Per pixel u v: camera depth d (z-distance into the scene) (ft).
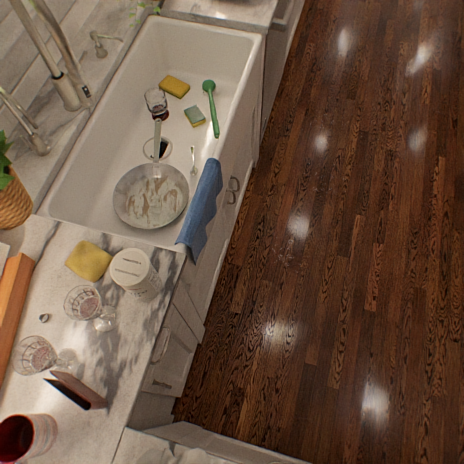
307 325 5.806
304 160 7.114
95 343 2.804
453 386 5.404
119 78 4.147
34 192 3.376
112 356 2.763
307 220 6.576
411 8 8.920
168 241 4.060
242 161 5.558
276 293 6.029
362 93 7.810
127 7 4.451
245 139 5.352
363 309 5.898
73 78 2.806
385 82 7.932
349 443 5.117
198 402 5.362
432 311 5.867
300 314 5.880
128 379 2.694
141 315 2.890
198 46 4.700
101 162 4.182
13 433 2.465
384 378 5.463
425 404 5.309
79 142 3.743
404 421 5.221
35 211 3.393
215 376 5.509
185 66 5.039
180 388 4.865
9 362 2.754
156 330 2.840
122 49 4.168
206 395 5.400
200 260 3.956
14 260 2.932
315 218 6.590
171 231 4.110
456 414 5.250
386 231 6.464
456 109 7.591
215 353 5.648
